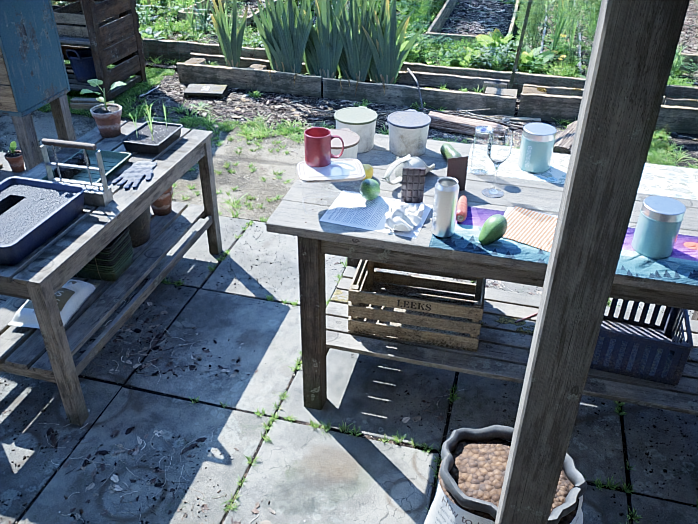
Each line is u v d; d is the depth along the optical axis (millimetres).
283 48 5148
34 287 2005
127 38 5057
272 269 3170
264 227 3501
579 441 2304
